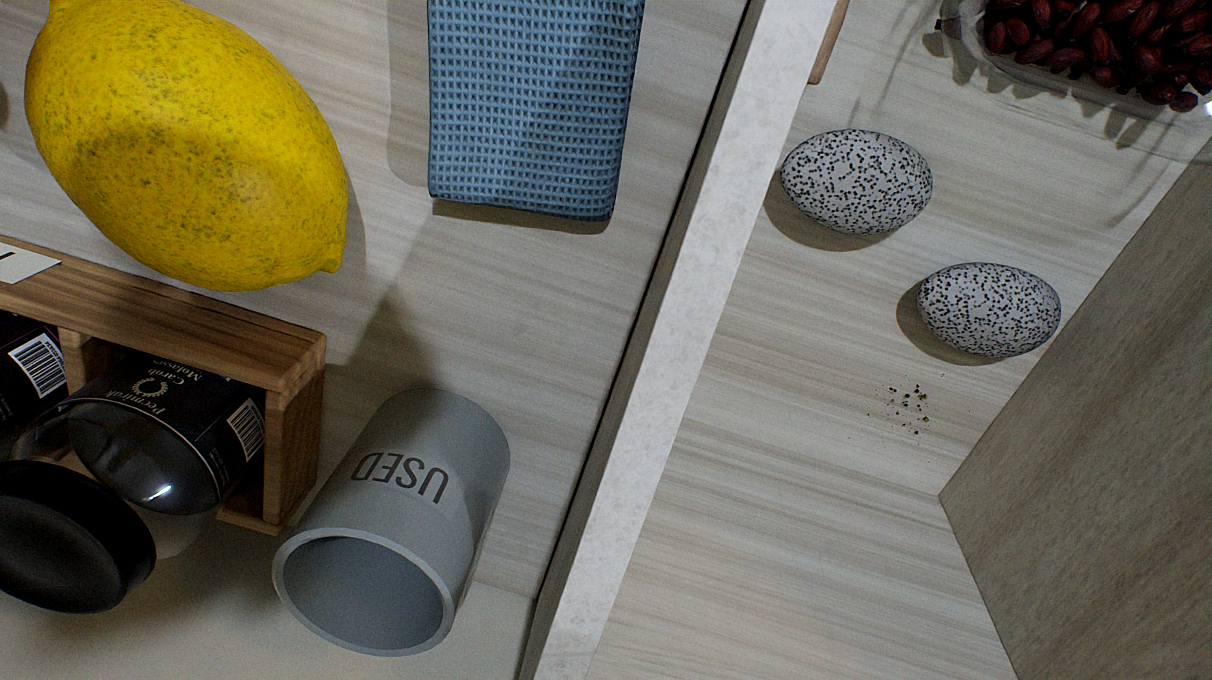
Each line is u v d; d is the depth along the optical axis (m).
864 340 0.449
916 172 0.371
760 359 0.466
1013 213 0.397
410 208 0.252
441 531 0.234
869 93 0.374
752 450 0.487
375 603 0.264
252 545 0.337
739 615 0.360
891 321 0.440
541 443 0.301
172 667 0.282
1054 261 0.409
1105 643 0.334
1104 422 0.374
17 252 0.270
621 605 0.344
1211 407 0.317
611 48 0.204
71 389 0.271
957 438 0.479
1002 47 0.338
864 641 0.370
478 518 0.257
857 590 0.401
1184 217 0.365
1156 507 0.329
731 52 0.217
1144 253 0.384
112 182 0.181
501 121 0.221
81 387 0.270
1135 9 0.322
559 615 0.228
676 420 0.206
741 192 0.185
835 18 0.332
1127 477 0.349
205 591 0.311
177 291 0.279
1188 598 0.301
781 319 0.449
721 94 0.207
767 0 0.171
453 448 0.263
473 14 0.206
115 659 0.278
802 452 0.501
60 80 0.176
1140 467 0.344
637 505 0.215
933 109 0.374
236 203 0.189
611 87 0.210
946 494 0.496
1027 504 0.412
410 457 0.249
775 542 0.415
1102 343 0.393
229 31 0.195
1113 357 0.382
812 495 0.463
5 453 0.291
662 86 0.220
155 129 0.177
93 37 0.177
